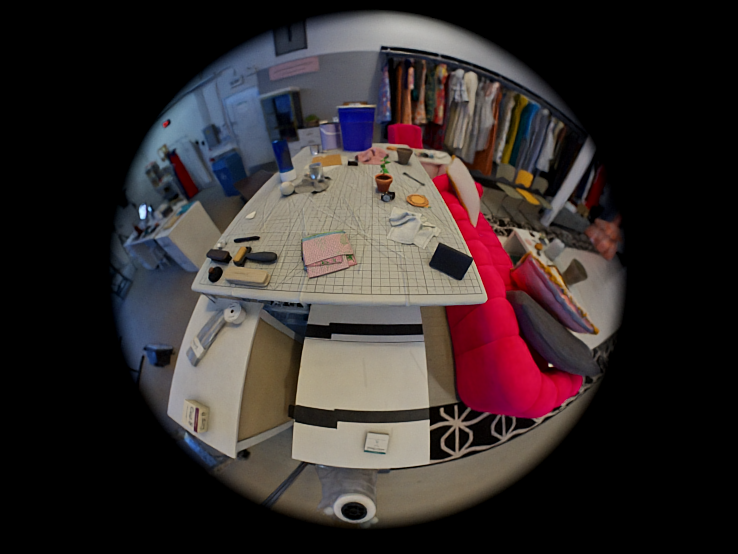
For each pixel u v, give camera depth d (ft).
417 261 1.608
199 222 4.698
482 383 2.121
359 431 1.410
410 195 2.315
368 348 2.020
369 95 7.090
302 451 1.208
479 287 1.424
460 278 1.448
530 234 4.552
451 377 3.394
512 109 5.399
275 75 5.308
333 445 1.292
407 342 2.059
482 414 2.709
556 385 1.377
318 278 1.490
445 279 1.483
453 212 3.828
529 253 2.316
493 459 1.890
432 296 1.381
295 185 2.641
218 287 1.407
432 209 2.161
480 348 2.411
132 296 4.129
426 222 1.968
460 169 4.076
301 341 3.122
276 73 5.212
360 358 1.944
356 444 1.311
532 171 7.953
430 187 2.577
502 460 1.795
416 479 1.926
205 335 1.462
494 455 1.955
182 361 1.250
